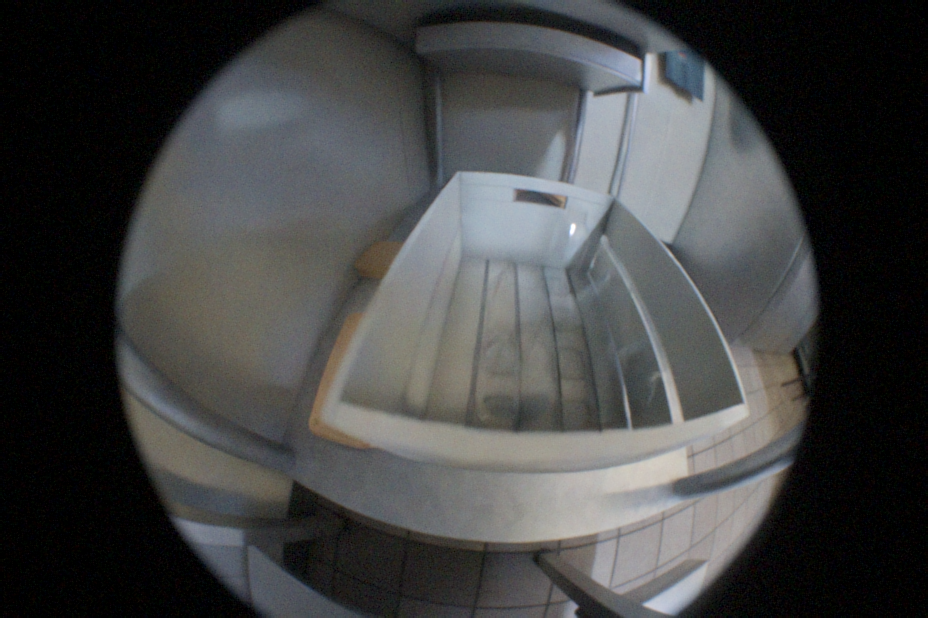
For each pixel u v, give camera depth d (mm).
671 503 143
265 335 246
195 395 105
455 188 296
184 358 94
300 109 166
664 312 193
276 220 230
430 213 200
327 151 285
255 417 211
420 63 439
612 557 216
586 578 123
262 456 146
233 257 166
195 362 112
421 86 538
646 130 491
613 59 148
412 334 189
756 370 411
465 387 281
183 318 94
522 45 194
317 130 232
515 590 206
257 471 185
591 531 154
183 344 94
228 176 111
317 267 360
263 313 240
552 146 726
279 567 65
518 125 679
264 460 148
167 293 65
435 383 285
